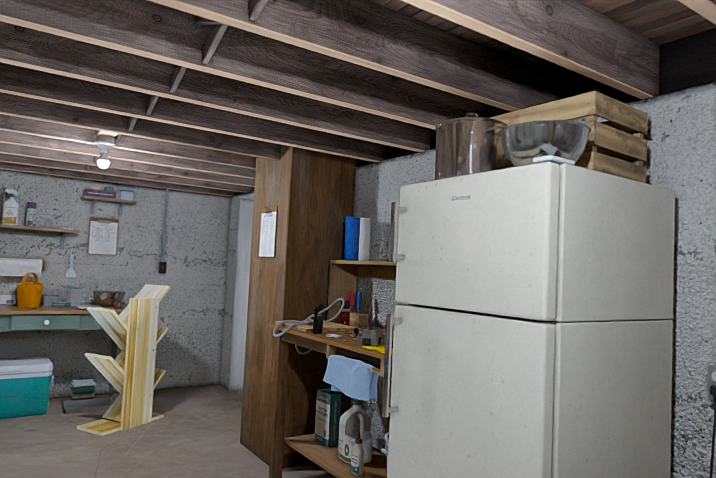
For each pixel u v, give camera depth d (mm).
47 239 4393
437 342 1661
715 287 1673
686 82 1823
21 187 4295
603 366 1485
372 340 2271
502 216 1481
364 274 3229
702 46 1788
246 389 3497
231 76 1875
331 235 3324
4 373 3771
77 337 4495
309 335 2593
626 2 1627
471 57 1945
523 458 1368
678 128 1802
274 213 3310
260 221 3498
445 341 1632
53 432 3560
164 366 4896
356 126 2635
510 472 1399
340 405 2932
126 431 3652
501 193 1489
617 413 1521
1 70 2158
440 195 1696
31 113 2572
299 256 3195
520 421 1384
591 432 1448
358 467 2497
